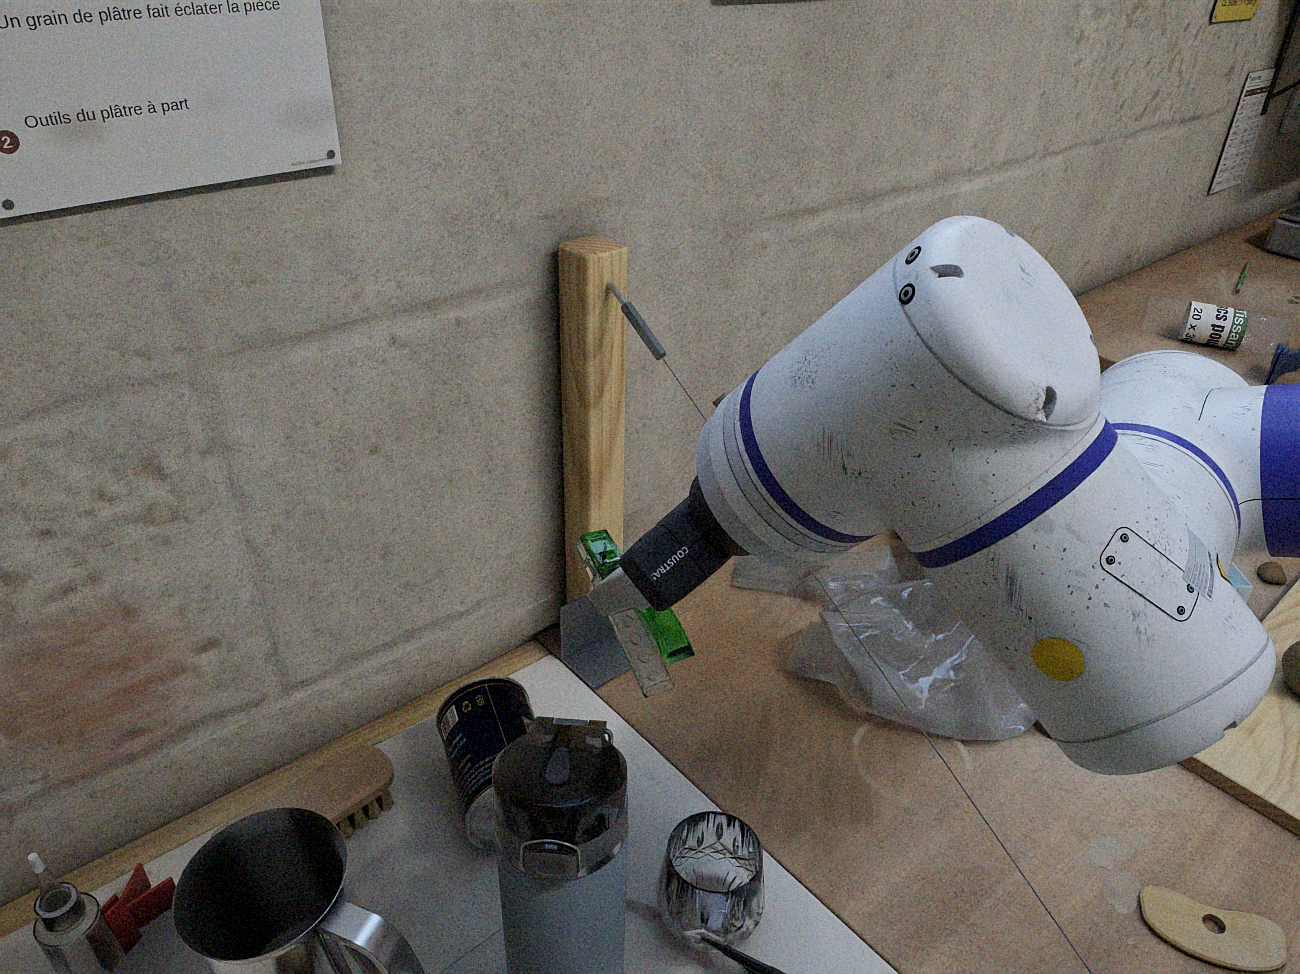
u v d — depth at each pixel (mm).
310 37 593
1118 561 362
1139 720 368
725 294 966
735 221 929
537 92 723
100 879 739
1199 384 483
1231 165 1713
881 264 1126
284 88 596
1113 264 1563
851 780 844
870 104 988
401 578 847
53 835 725
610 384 843
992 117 1146
